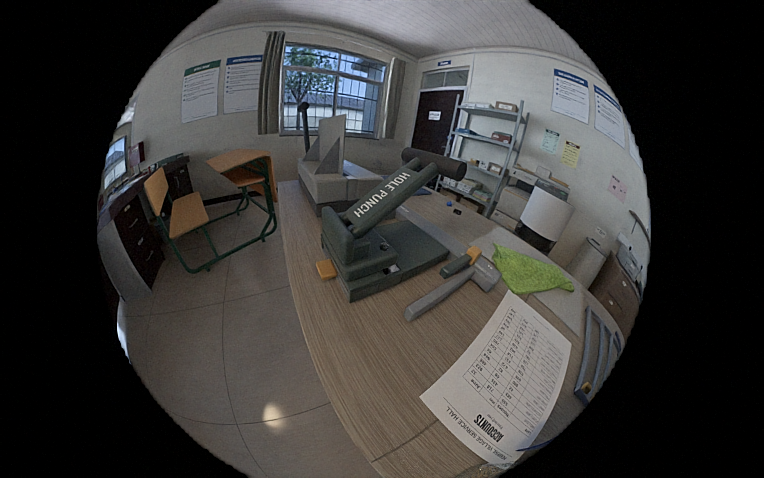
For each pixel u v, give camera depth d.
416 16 0.987
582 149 0.788
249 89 1.410
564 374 0.095
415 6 0.786
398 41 1.715
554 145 1.087
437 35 1.323
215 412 0.254
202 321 0.644
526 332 0.188
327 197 0.414
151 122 0.643
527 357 0.150
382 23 1.251
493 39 0.939
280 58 1.320
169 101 0.719
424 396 0.128
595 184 0.750
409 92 2.598
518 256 0.354
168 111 0.797
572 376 0.081
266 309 0.869
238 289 0.932
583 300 0.227
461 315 0.230
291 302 0.955
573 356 0.115
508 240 0.464
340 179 0.410
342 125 0.377
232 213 1.662
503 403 0.101
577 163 0.899
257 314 0.824
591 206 0.846
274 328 0.781
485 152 1.906
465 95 1.828
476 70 1.509
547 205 0.491
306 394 0.524
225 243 1.289
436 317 0.227
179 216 0.807
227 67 1.029
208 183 1.742
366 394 0.131
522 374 0.129
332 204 0.433
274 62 1.277
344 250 0.200
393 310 0.233
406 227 0.395
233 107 1.429
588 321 0.156
